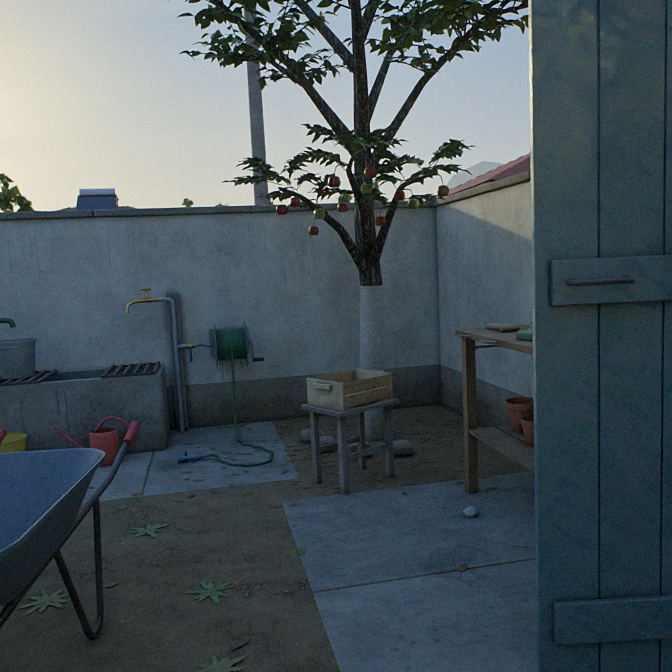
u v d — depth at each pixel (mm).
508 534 2614
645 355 1441
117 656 1905
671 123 1386
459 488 3170
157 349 4574
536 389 1443
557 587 1497
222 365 4681
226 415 4720
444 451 3800
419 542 2580
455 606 2088
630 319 1431
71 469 2069
